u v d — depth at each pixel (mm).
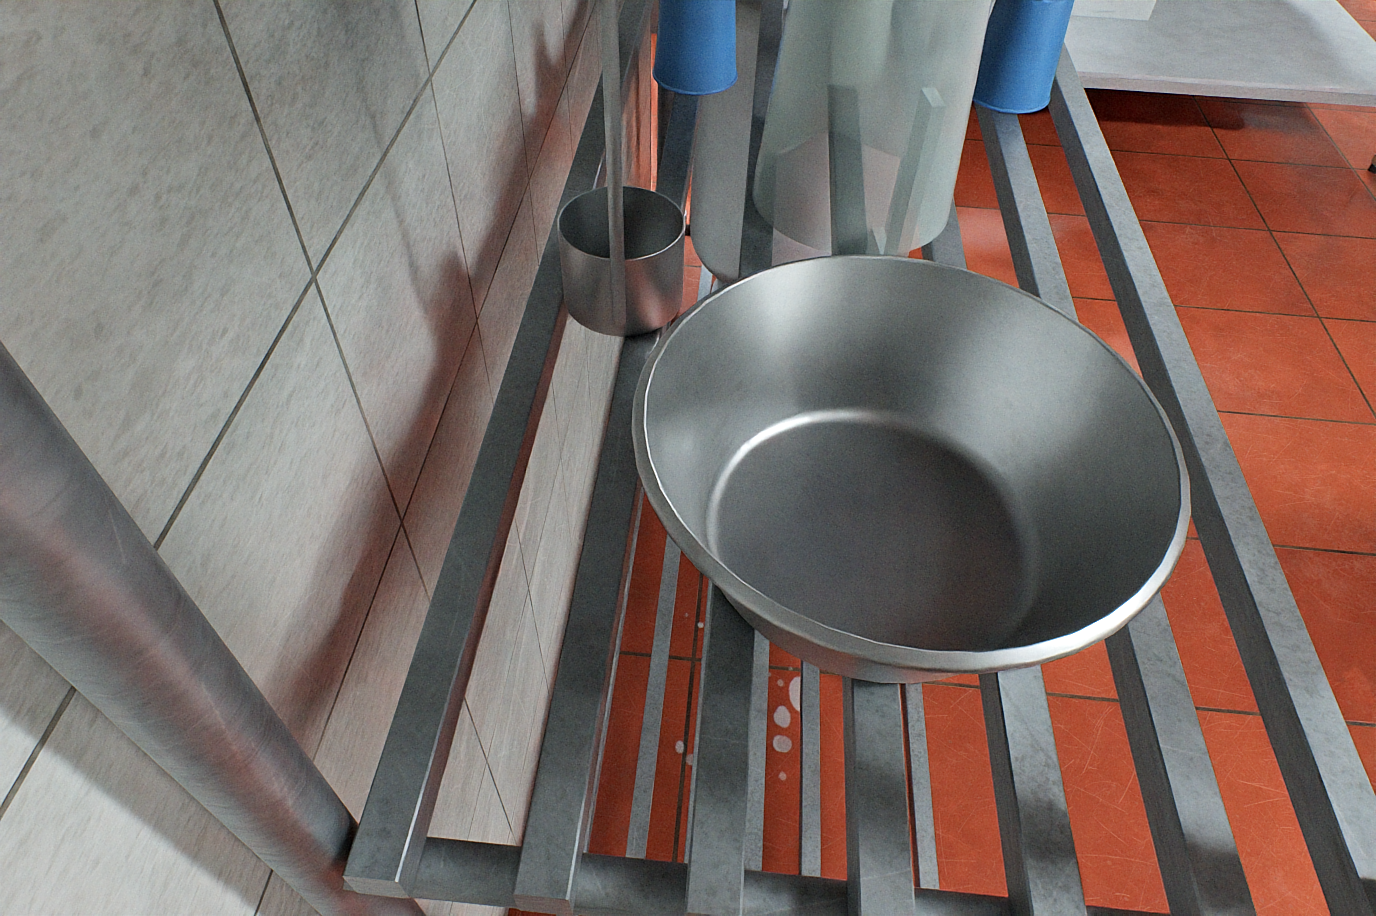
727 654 413
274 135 380
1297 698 408
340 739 510
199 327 338
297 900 471
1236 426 1769
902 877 352
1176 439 390
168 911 353
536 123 850
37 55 251
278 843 324
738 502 468
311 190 417
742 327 461
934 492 477
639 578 1493
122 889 322
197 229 332
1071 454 442
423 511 620
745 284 452
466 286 673
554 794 369
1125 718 422
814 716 1132
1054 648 320
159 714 242
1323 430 1769
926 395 497
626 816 1238
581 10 1018
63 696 283
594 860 379
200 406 344
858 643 319
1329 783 382
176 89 312
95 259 280
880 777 378
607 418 1578
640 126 1679
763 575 439
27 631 205
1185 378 545
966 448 494
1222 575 470
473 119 653
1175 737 394
